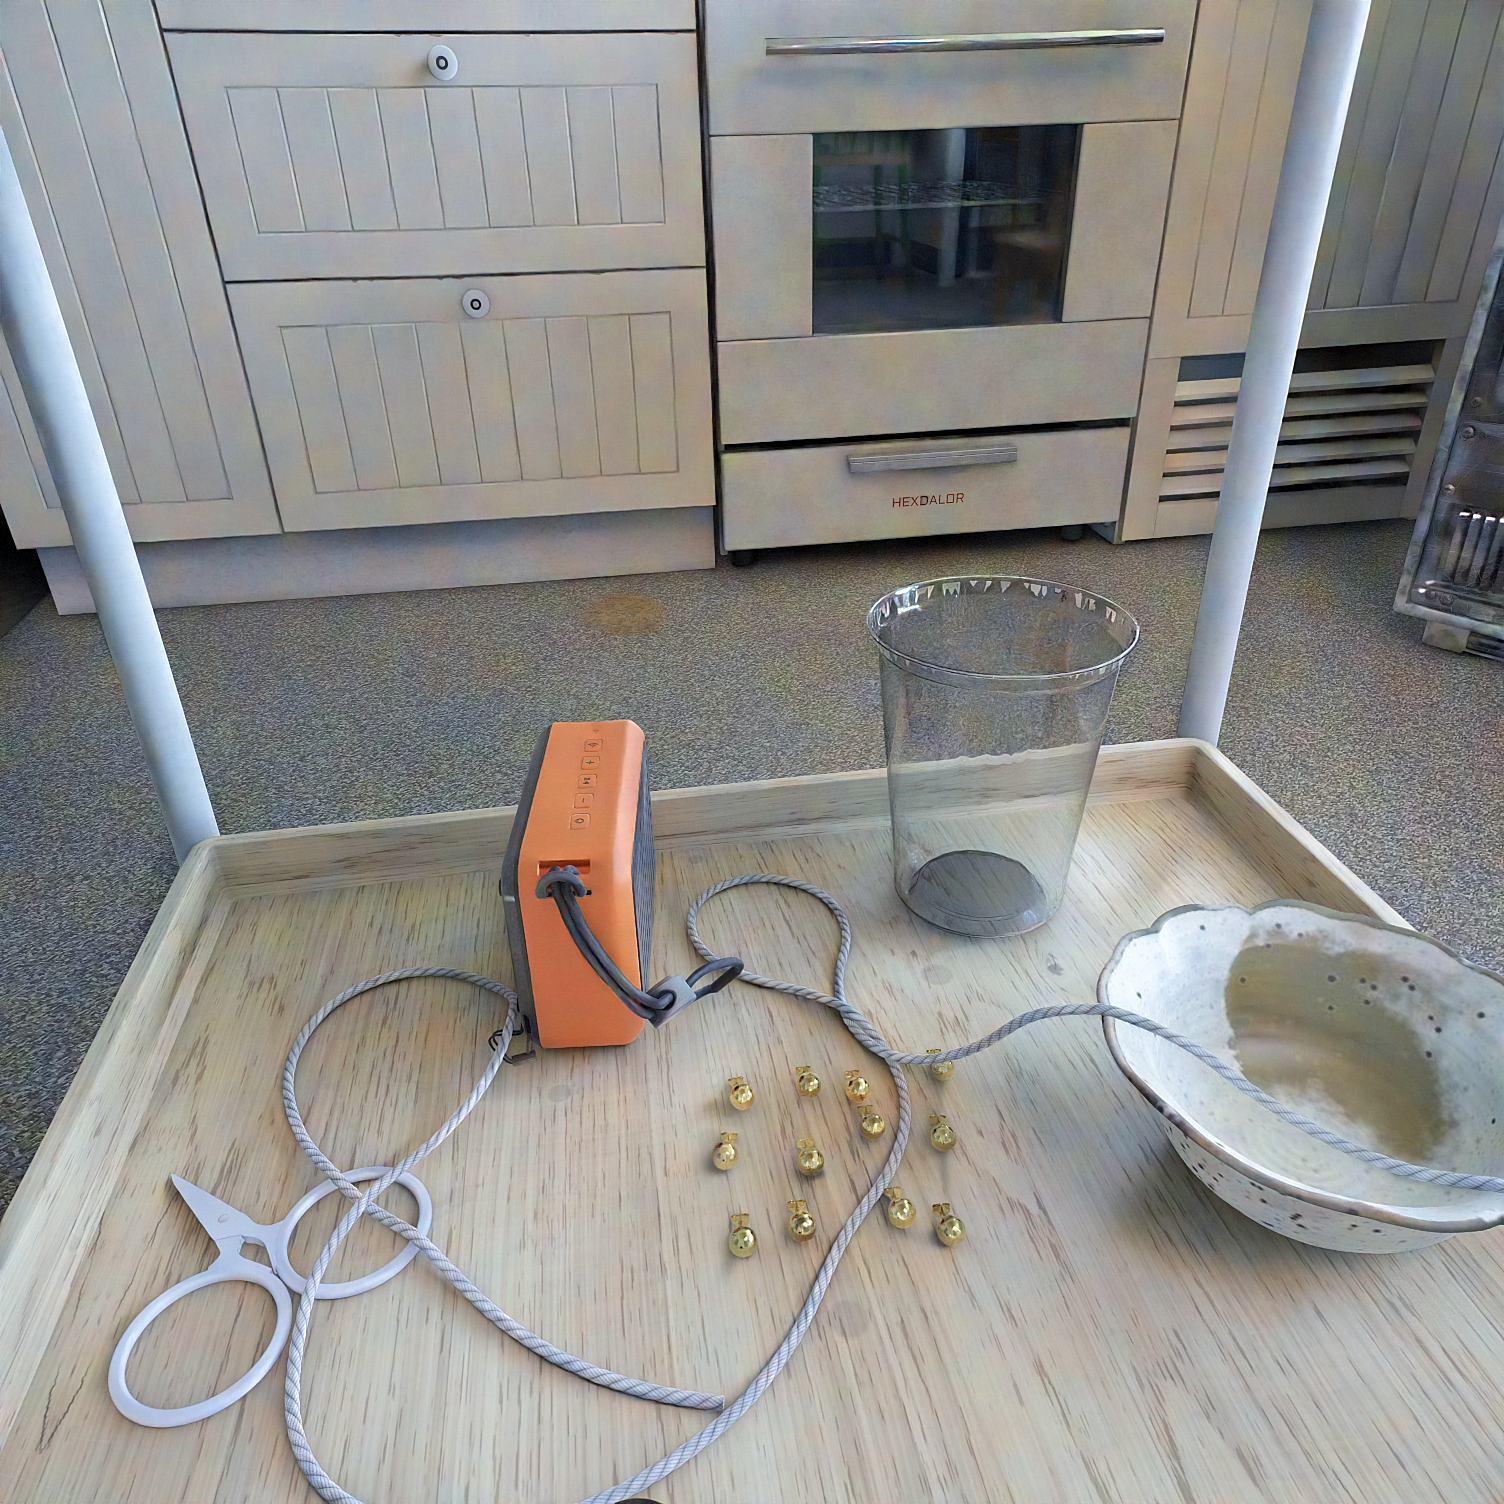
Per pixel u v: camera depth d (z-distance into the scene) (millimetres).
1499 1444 338
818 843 616
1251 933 455
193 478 1473
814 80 1365
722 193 1405
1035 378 1575
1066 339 1557
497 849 601
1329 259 1578
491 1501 328
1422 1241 361
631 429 1530
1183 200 1510
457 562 1631
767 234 1435
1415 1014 431
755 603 1575
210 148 1313
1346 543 1730
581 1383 357
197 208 1337
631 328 1471
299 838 580
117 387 1411
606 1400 352
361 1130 448
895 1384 354
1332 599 1538
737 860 604
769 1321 373
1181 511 1718
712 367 1541
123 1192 426
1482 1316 373
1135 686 1321
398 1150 438
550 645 1462
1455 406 1279
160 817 1115
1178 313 1578
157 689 545
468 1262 395
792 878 581
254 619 1559
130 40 1258
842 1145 435
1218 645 627
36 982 904
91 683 1388
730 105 1363
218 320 1394
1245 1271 387
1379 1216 331
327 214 1360
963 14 1360
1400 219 1569
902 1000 505
